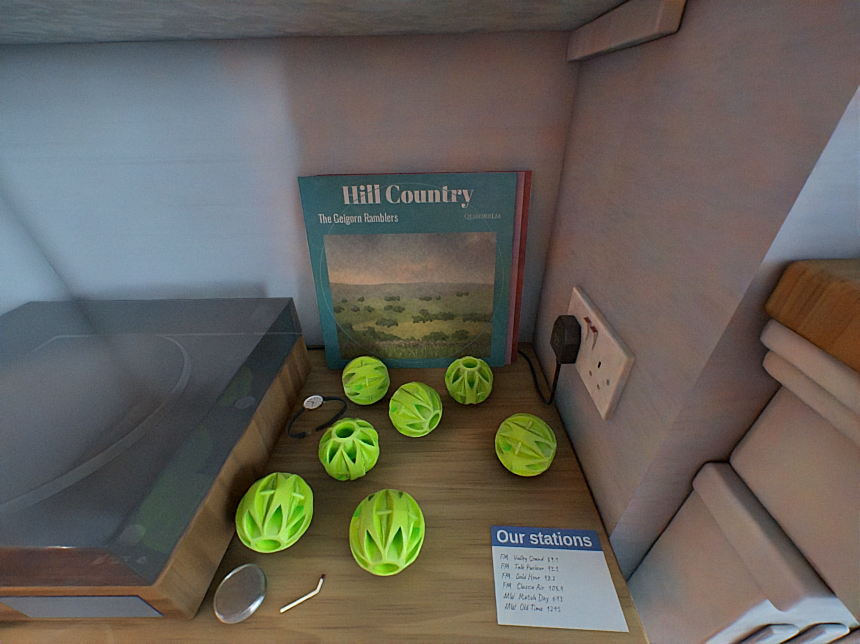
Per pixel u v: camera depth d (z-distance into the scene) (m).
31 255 0.549
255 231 0.543
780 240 0.182
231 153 0.481
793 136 0.171
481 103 0.447
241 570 0.334
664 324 0.272
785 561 0.224
